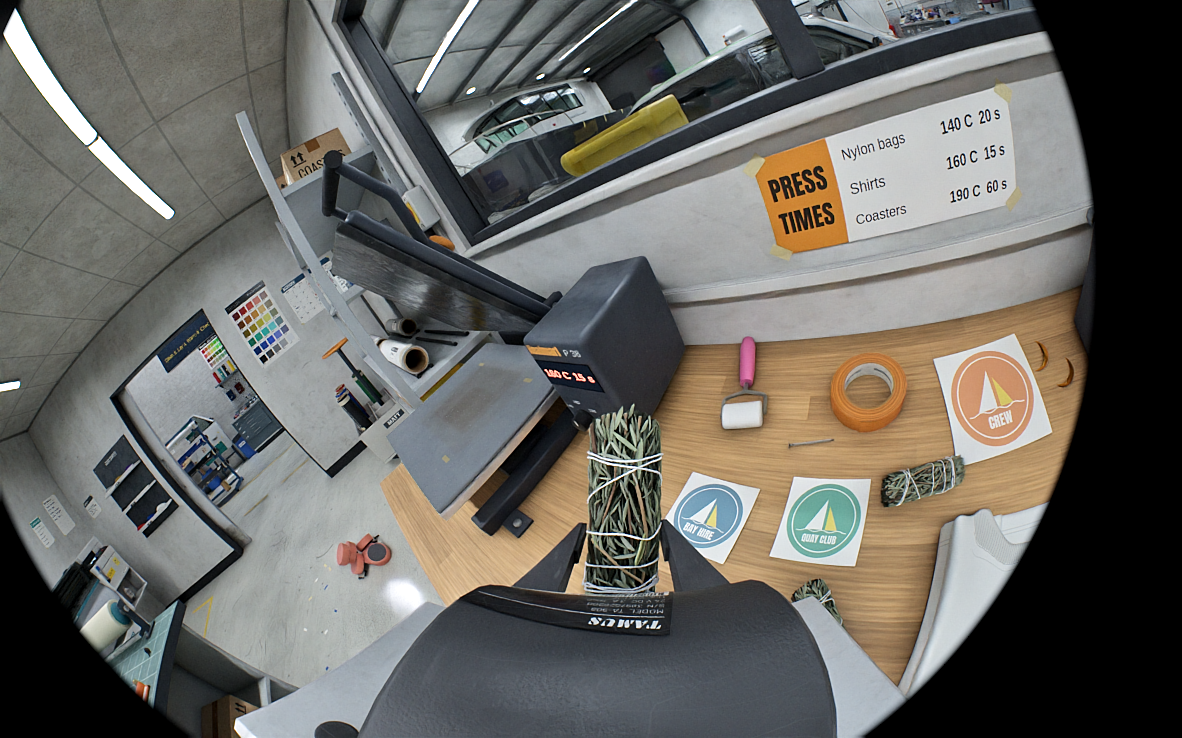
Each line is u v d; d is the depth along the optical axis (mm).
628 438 136
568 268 722
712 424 402
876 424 195
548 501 444
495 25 6167
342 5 713
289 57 1186
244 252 2308
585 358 383
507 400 555
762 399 375
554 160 6569
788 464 264
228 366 5014
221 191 1790
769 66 6057
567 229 656
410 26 4671
